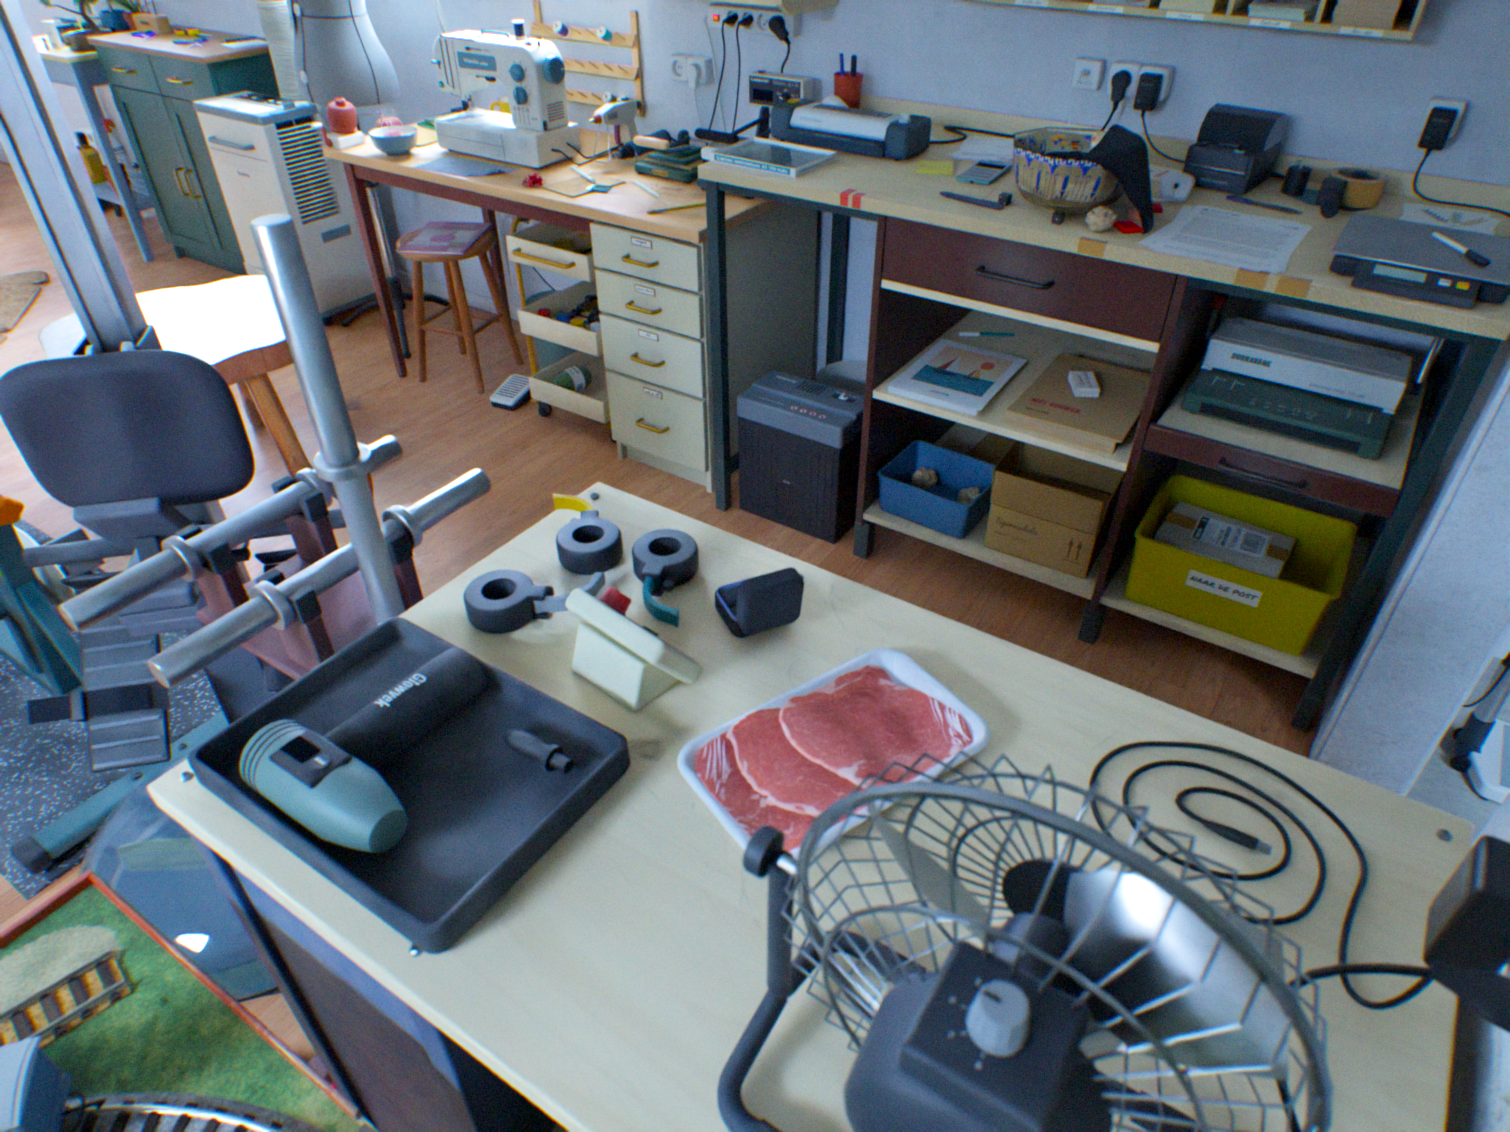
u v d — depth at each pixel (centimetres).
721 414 244.7
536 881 66.4
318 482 103.4
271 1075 67.7
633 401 265.6
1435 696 171.1
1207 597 198.4
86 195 123.3
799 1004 59.5
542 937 63.0
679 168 254.4
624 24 274.5
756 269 250.6
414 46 323.3
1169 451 183.6
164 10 388.4
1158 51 205.7
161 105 361.3
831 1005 48.0
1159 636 222.8
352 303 360.9
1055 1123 35.3
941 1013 35.8
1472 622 161.1
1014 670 83.2
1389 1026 58.4
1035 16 215.4
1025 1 199.0
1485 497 150.4
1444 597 161.6
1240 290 163.4
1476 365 149.5
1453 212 183.7
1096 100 217.3
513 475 277.5
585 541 96.6
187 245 403.7
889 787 40.9
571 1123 54.5
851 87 235.9
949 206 185.9
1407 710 175.3
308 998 89.8
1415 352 207.9
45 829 171.3
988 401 208.7
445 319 365.7
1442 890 51.6
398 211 371.8
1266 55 195.6
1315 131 197.6
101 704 142.6
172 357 128.6
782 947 52.6
